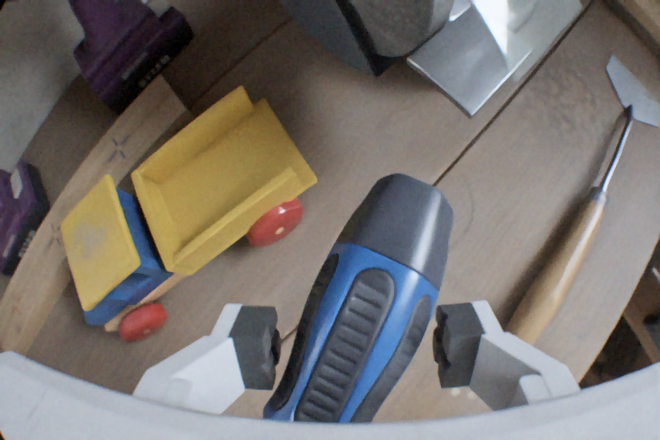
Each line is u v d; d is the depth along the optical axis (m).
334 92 0.293
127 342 0.261
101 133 0.306
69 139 0.311
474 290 0.253
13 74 0.242
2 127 0.267
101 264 0.178
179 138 0.220
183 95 0.305
